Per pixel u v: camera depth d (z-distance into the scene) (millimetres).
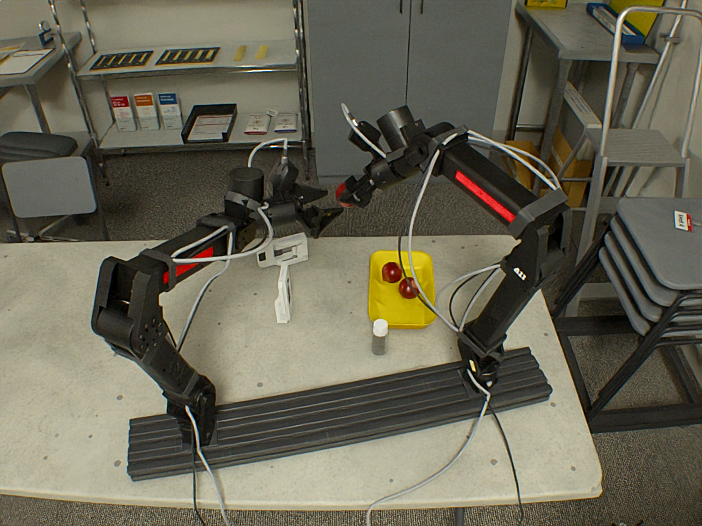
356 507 973
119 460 1016
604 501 1646
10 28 2771
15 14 2720
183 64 2634
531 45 2895
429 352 1211
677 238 1482
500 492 960
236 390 1142
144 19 2783
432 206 2849
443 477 988
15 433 1052
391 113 926
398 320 1279
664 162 1910
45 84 3009
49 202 1845
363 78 2543
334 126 2712
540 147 3292
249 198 932
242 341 1243
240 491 972
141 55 2745
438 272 1404
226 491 972
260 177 934
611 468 1732
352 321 1284
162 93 2894
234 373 1176
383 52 2457
